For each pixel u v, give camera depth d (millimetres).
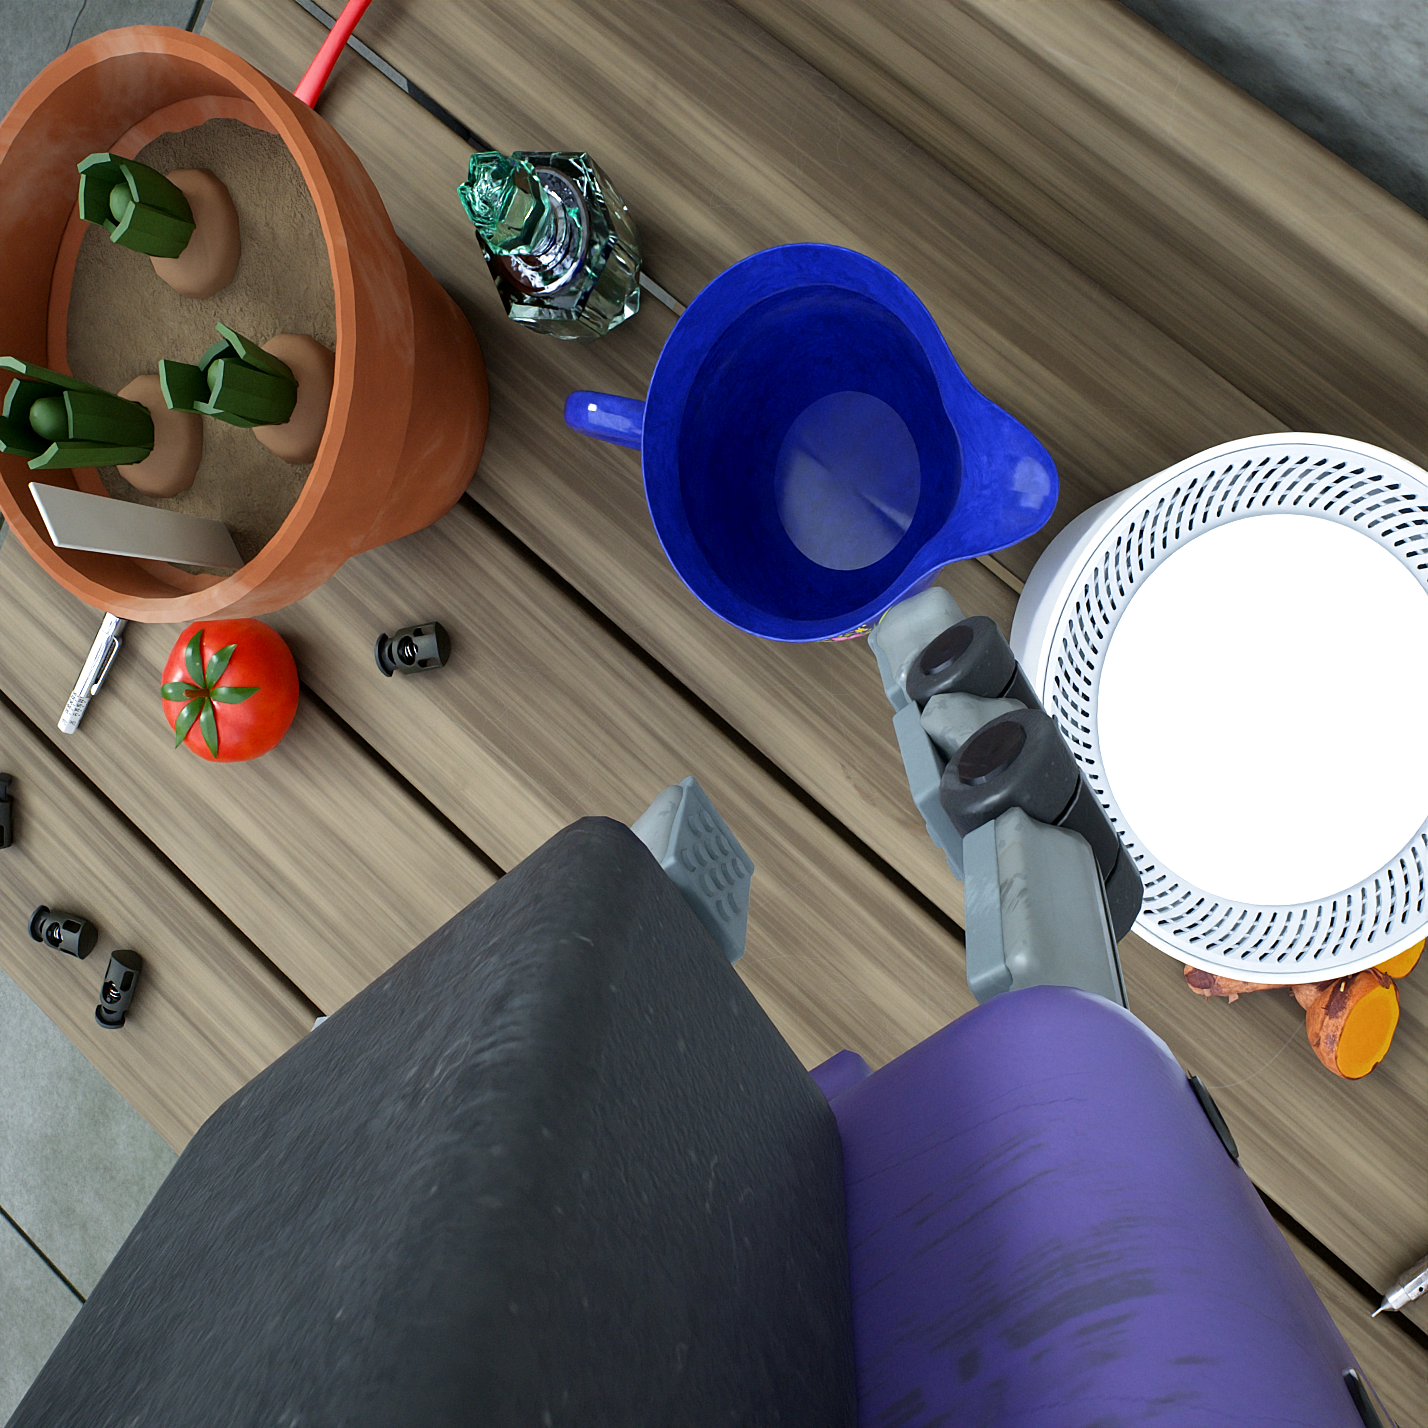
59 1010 518
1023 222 370
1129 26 246
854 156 389
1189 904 245
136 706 491
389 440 318
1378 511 228
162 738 489
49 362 354
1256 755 238
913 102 344
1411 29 207
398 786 461
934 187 383
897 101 354
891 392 385
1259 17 236
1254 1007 380
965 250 382
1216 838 242
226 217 329
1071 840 91
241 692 428
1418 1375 377
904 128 373
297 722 470
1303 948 239
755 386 377
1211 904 245
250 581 306
